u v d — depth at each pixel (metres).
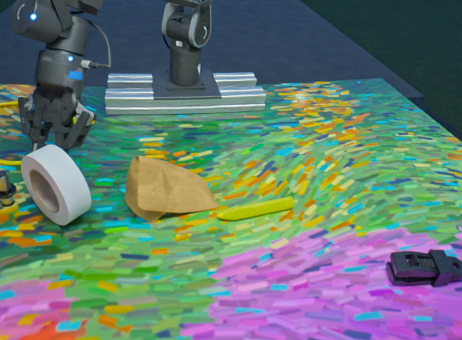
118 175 0.576
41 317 0.332
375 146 0.745
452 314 0.376
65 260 0.397
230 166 0.645
